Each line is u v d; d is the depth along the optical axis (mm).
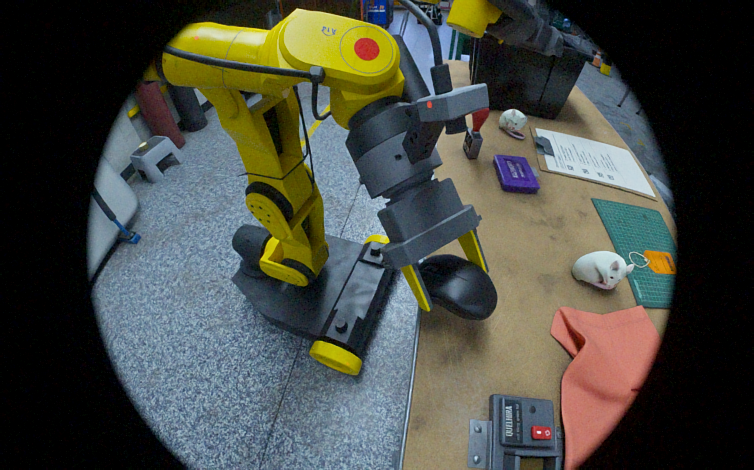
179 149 2086
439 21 5441
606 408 265
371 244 1133
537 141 611
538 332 337
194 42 202
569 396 277
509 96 714
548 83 646
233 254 1365
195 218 1541
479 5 332
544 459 227
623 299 363
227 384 961
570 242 435
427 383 302
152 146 1730
